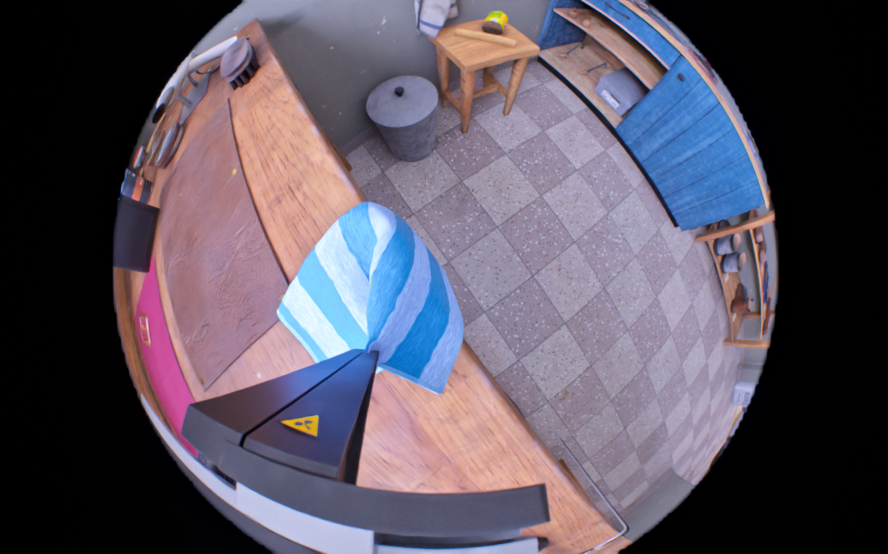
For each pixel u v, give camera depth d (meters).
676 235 0.988
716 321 0.929
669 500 0.468
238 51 0.149
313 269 0.146
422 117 0.742
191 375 0.154
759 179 0.226
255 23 0.215
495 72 1.087
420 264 0.165
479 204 1.022
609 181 1.021
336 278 0.147
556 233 1.004
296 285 0.147
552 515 0.136
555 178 1.026
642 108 0.717
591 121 1.054
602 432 0.910
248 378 0.154
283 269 0.161
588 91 0.969
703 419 0.854
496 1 0.596
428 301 0.156
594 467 0.889
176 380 0.151
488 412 0.149
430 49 0.751
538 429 0.927
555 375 0.949
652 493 0.734
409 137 0.829
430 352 0.142
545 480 0.141
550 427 0.926
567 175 1.027
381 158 1.053
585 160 1.033
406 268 0.146
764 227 0.431
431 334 0.148
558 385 0.945
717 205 0.597
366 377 0.077
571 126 1.051
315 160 0.168
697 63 0.242
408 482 0.144
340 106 0.782
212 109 0.185
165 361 0.154
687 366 0.917
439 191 1.031
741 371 0.778
